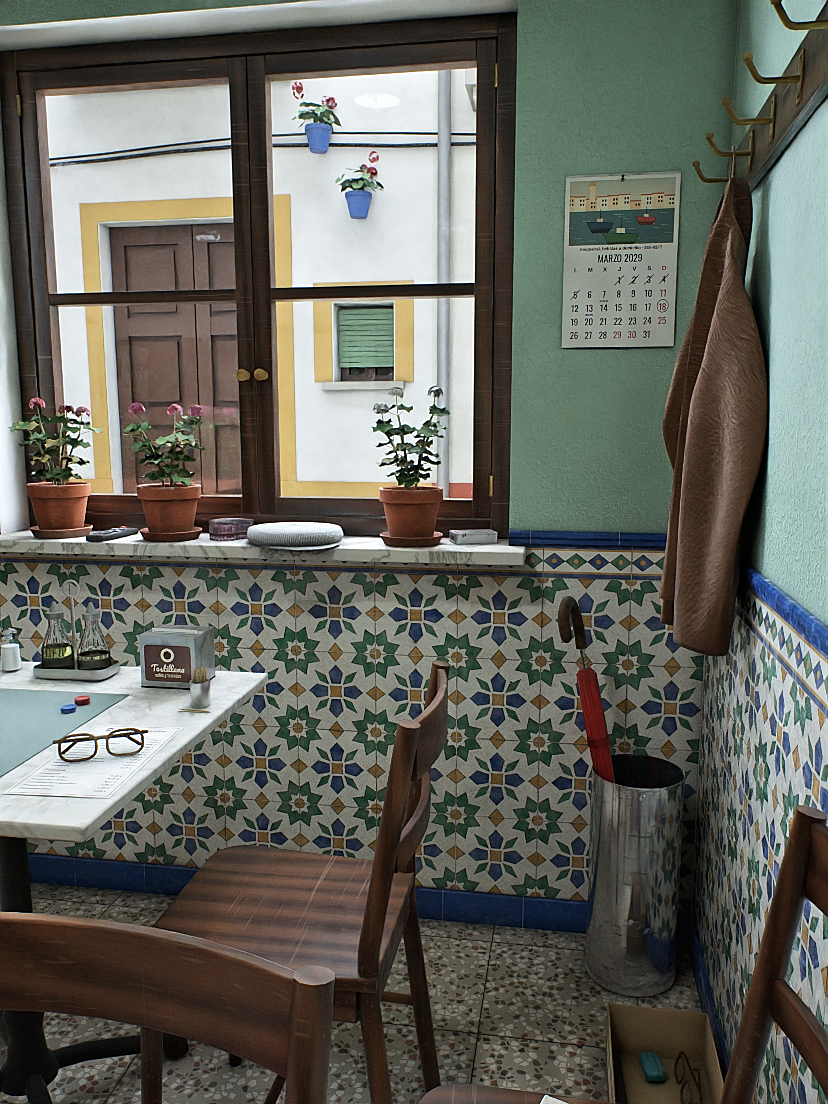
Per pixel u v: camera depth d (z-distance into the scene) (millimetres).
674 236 1892
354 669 2172
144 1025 733
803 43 1194
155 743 1382
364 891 1503
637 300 1923
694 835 2096
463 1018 1861
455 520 2193
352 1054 1755
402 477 2052
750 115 1655
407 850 1292
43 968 746
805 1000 1138
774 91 1364
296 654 2192
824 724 1088
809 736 1153
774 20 1471
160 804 2320
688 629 1590
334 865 1591
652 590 2022
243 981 685
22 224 2259
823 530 1112
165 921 1411
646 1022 1730
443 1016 1867
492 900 2197
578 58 1874
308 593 2161
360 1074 1701
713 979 1805
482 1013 1876
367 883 1529
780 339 1369
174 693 1641
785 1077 1226
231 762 2266
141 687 1679
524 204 1937
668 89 1854
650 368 1947
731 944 1630
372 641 2153
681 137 1864
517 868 2182
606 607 2045
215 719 1511
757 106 1593
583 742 2104
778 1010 941
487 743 2144
